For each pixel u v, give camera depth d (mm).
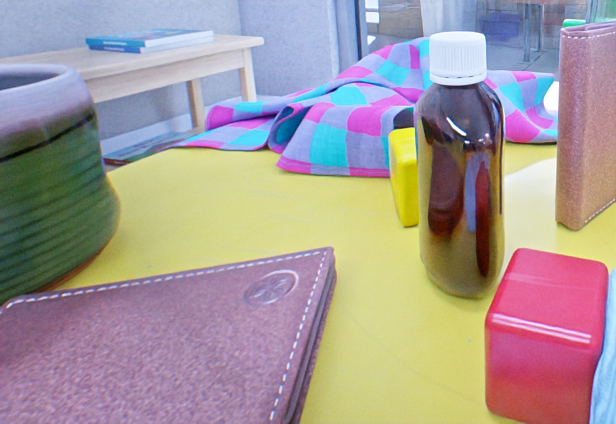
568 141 208
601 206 232
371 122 252
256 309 144
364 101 323
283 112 299
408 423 125
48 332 134
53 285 171
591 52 203
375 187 257
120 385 117
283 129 312
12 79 195
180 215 226
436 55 162
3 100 155
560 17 3238
